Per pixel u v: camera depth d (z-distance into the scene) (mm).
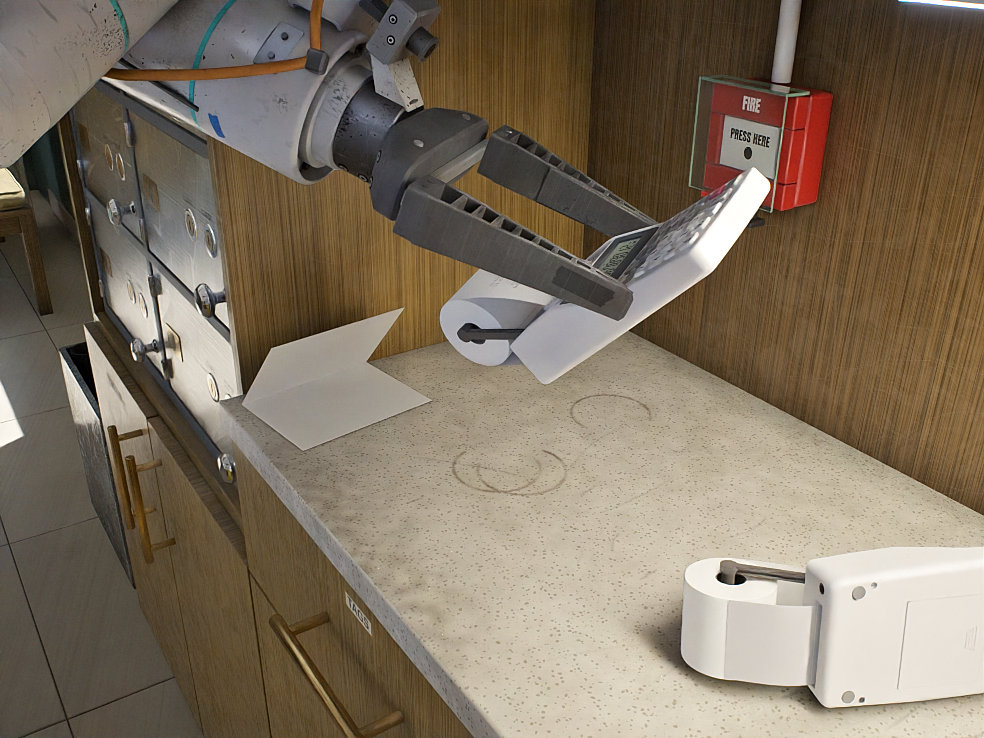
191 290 1040
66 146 1411
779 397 878
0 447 2522
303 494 746
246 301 865
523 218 1011
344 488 755
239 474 911
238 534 1029
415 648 610
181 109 562
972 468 727
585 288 502
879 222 745
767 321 868
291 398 887
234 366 901
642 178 964
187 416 1200
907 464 776
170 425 1225
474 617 619
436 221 497
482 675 572
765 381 888
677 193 927
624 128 968
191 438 1173
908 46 688
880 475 780
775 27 783
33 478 2388
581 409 877
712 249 465
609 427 848
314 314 911
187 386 1168
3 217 3139
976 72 651
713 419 863
